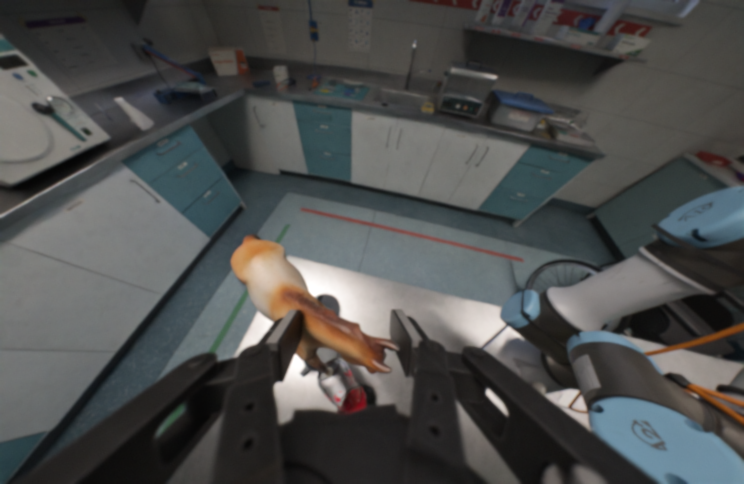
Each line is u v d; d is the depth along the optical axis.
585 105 1.402
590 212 2.164
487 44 1.276
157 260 1.120
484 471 0.320
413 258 1.639
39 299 0.694
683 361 0.449
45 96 0.637
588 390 0.156
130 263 0.983
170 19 1.247
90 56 0.959
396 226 1.836
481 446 0.340
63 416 0.821
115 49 1.043
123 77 1.111
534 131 1.295
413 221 1.891
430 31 1.294
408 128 1.403
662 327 0.794
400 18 1.273
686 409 0.121
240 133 1.801
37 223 0.652
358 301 0.493
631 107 1.331
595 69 1.228
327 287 0.508
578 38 1.023
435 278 1.542
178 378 0.053
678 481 0.087
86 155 0.786
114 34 1.021
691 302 0.928
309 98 1.360
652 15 0.969
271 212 1.833
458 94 1.213
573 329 0.258
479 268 1.627
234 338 1.185
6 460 0.671
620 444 0.106
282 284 0.141
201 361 0.059
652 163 1.586
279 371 0.078
